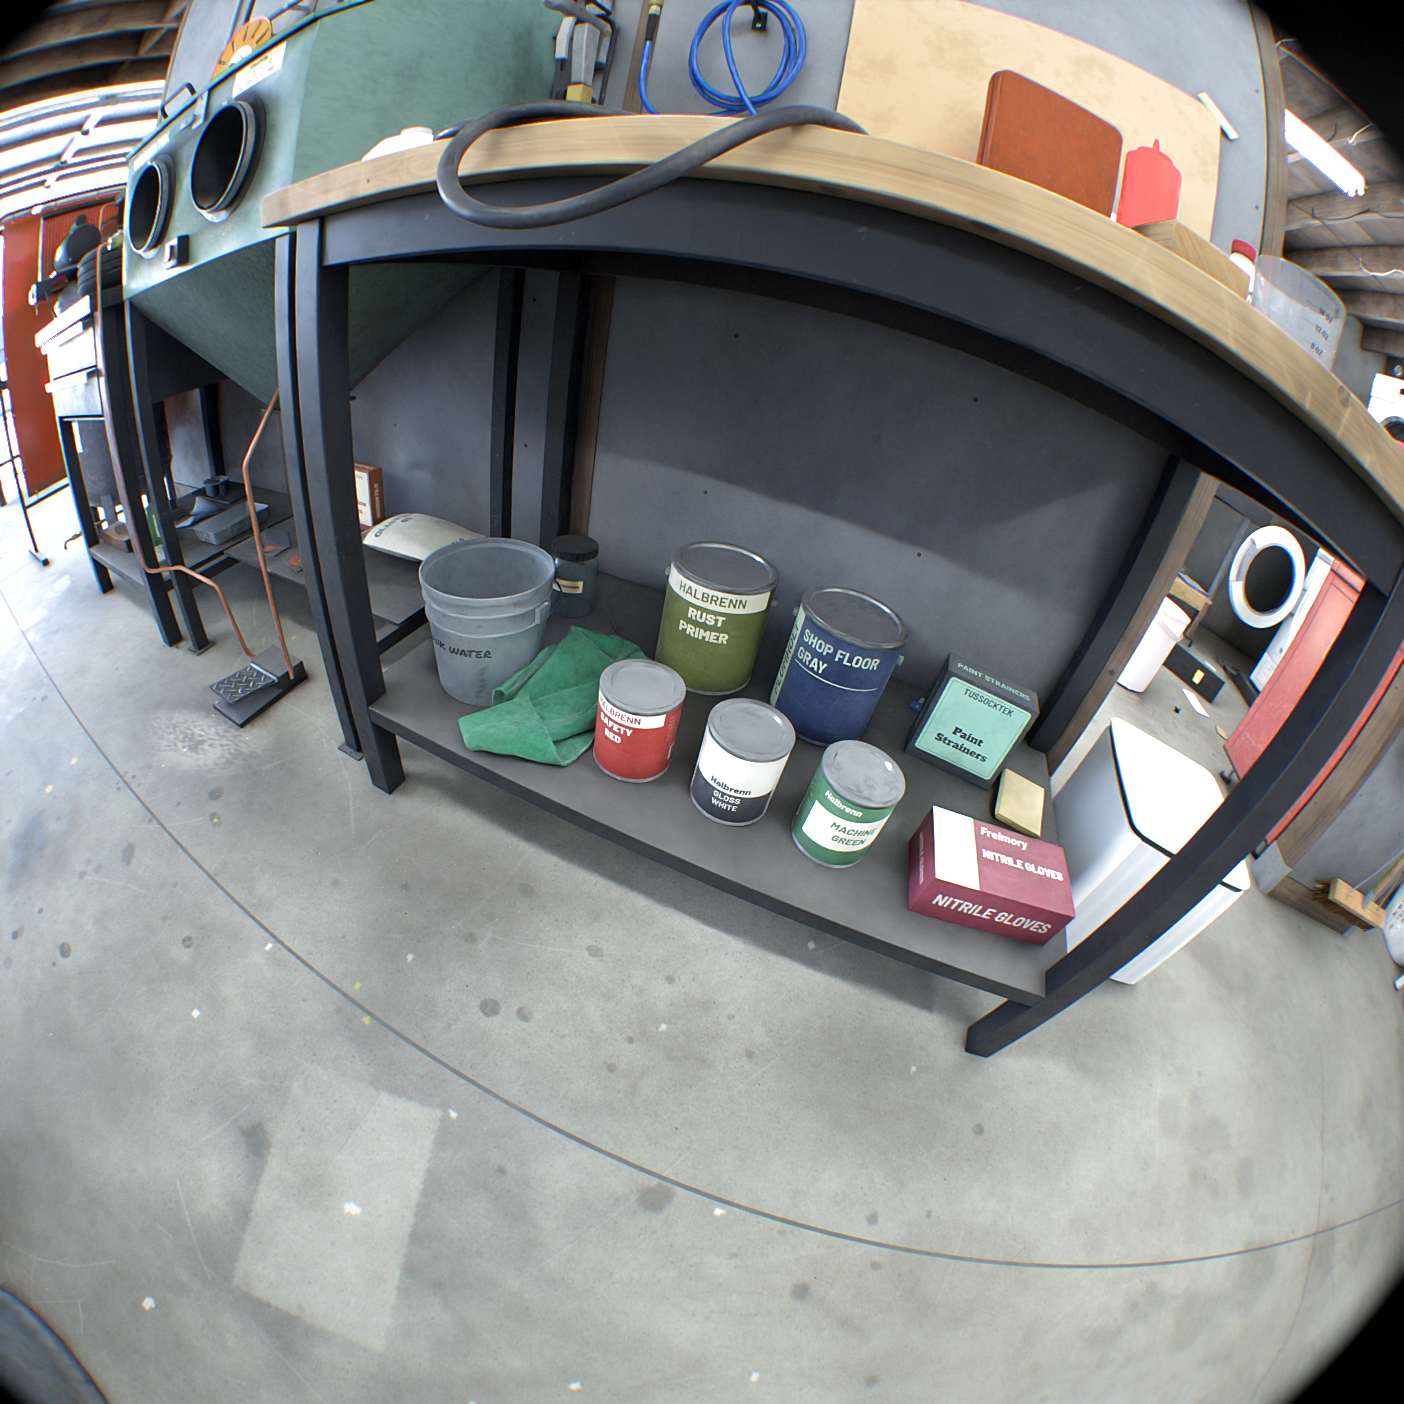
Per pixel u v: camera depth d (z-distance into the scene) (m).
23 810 0.675
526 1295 0.405
